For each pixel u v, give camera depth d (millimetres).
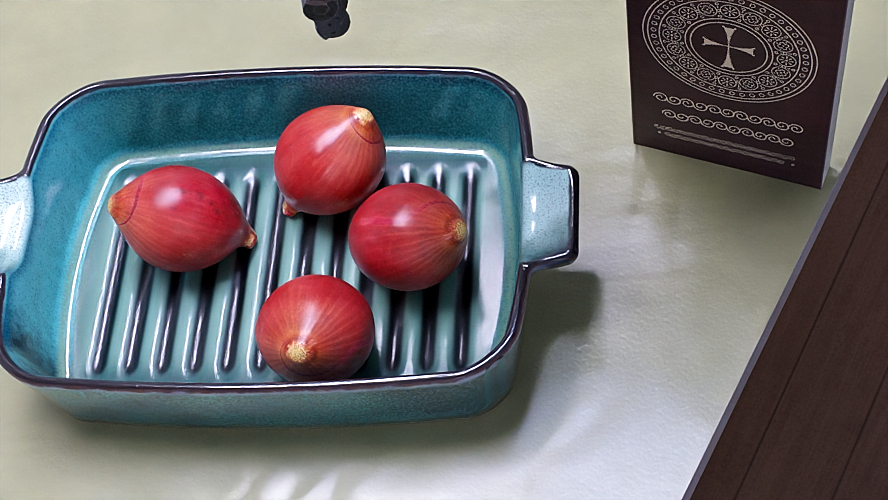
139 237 960
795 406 1670
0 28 1153
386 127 1031
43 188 993
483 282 975
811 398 1673
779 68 898
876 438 1640
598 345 952
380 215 927
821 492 1616
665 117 987
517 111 960
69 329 993
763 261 969
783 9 851
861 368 1685
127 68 1118
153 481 940
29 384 900
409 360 951
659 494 896
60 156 1012
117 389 890
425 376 868
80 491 943
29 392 984
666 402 926
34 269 975
